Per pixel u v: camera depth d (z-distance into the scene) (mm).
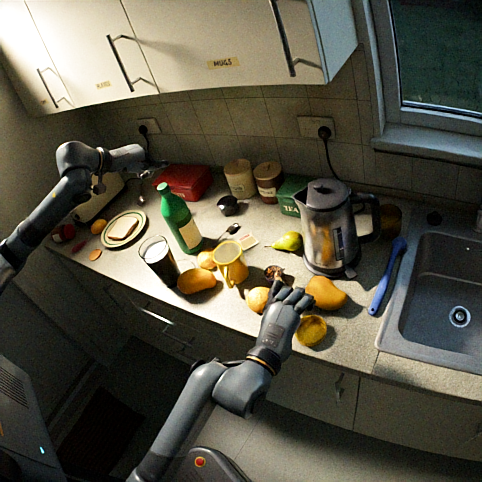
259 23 547
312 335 797
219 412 1594
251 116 1111
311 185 822
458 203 890
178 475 1176
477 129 782
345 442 1300
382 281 811
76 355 1942
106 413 1727
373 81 801
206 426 1555
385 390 762
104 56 796
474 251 830
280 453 1357
